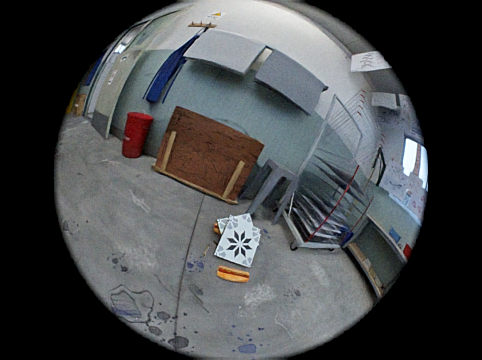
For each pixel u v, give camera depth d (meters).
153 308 0.125
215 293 0.313
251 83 0.840
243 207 1.057
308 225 0.898
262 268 0.533
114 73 0.370
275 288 0.418
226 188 0.935
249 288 0.388
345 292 0.349
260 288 0.402
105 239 0.204
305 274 0.556
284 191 1.263
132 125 0.623
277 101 0.916
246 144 0.852
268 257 0.629
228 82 0.823
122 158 0.675
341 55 0.556
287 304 0.320
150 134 0.916
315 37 0.489
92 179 0.317
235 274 0.408
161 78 0.633
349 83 0.765
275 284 0.444
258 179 1.116
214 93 0.854
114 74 0.378
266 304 0.314
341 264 0.737
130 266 0.213
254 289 0.389
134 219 0.403
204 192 0.968
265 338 0.119
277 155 1.109
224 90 0.851
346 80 0.753
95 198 0.278
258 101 0.911
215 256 0.498
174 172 0.865
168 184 0.800
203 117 0.754
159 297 0.184
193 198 0.826
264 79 0.671
